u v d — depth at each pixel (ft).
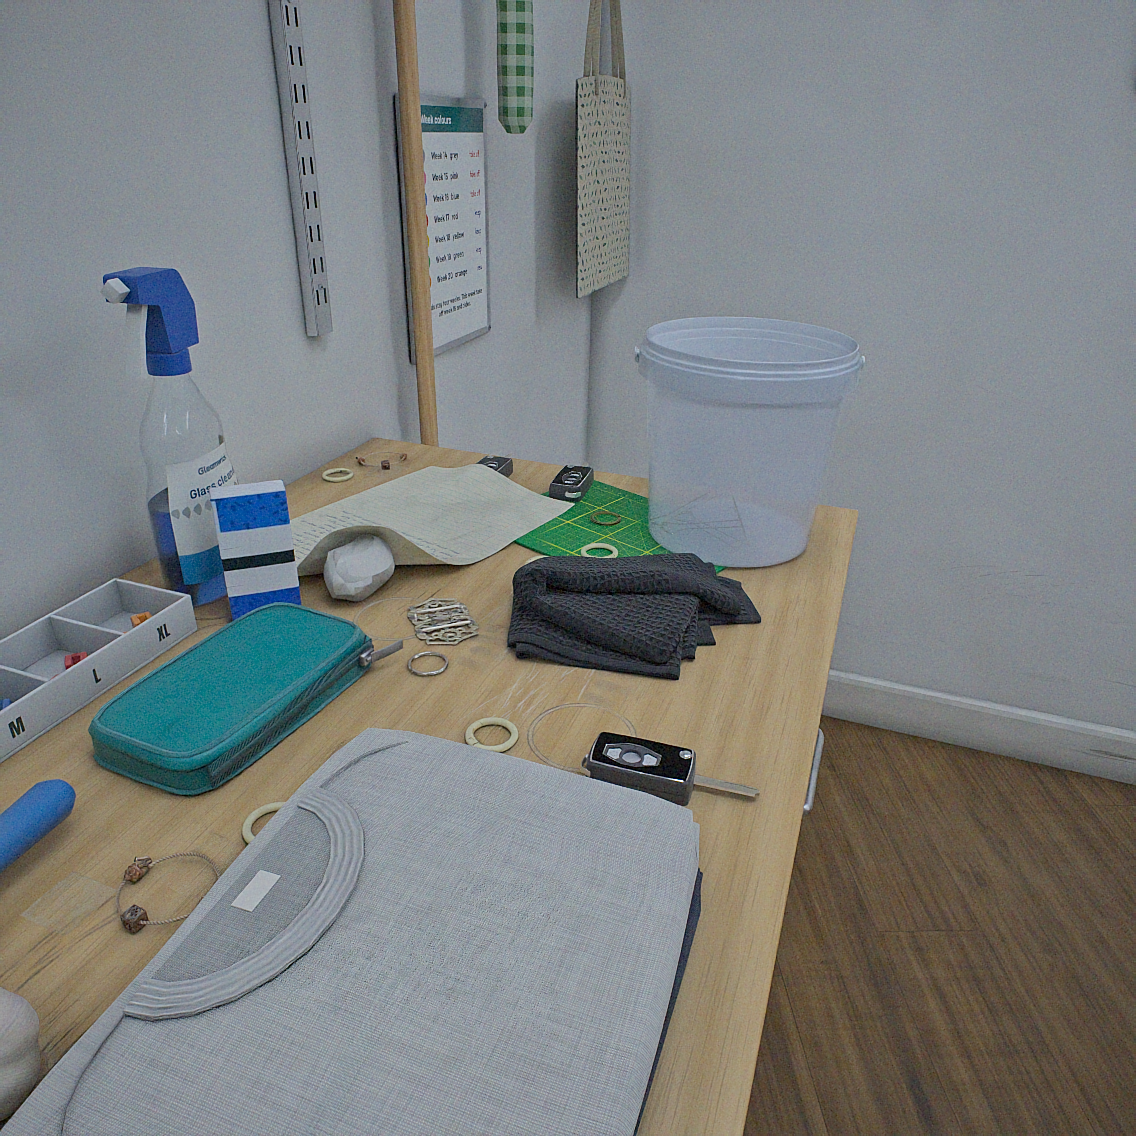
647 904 1.285
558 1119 1.010
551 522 2.848
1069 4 4.369
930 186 4.916
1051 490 5.374
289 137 2.785
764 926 1.433
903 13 4.624
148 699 1.798
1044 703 5.974
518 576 2.277
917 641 6.111
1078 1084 4.055
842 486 5.829
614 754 1.739
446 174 3.739
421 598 2.398
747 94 5.044
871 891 5.061
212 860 1.536
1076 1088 4.037
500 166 4.271
